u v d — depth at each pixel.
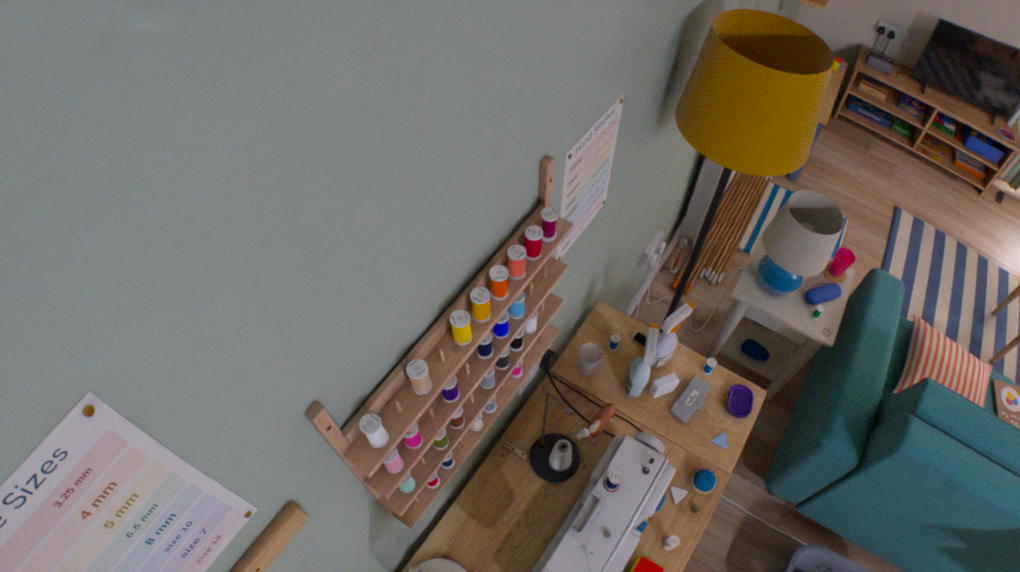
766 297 1.862
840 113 3.298
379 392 0.708
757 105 1.034
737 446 1.367
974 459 1.221
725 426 1.400
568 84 0.781
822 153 3.143
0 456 0.285
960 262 2.653
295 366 0.544
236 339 0.451
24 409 0.291
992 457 1.230
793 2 2.876
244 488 0.558
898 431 1.325
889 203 2.909
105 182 0.285
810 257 1.598
